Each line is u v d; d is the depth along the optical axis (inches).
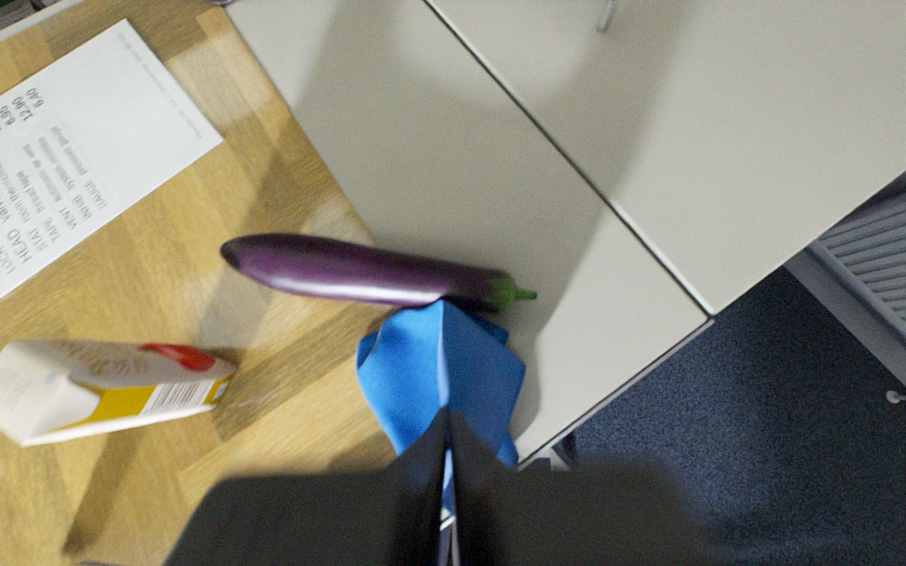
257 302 10.01
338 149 11.28
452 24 12.45
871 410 41.90
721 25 11.83
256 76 12.18
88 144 11.68
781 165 10.38
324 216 10.63
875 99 10.81
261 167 11.20
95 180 11.29
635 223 10.14
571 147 10.89
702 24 11.88
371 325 9.68
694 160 10.56
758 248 9.76
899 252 32.05
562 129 11.07
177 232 10.73
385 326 8.86
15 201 11.23
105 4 13.47
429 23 12.48
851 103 10.81
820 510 39.51
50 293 10.40
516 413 8.94
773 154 10.49
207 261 10.43
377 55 12.22
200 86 12.18
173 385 7.41
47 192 11.26
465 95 11.59
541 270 9.90
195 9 13.16
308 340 9.65
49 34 13.19
